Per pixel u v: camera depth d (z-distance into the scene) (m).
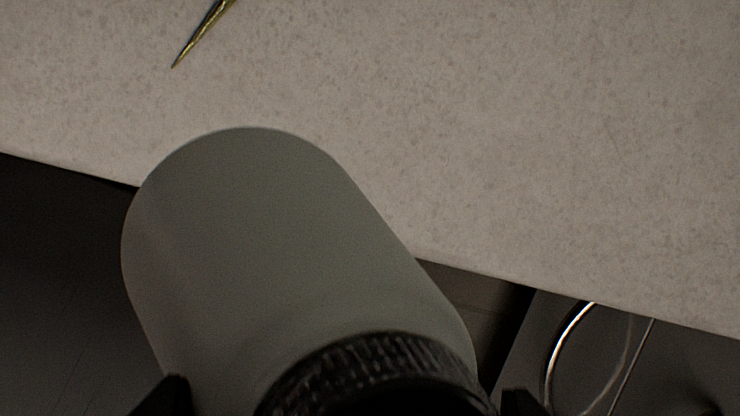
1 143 0.611
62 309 1.347
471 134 0.645
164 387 0.281
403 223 0.655
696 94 0.656
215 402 0.275
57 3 0.594
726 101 0.659
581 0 0.630
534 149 0.652
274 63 0.618
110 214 1.321
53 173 1.298
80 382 1.377
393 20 0.620
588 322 1.445
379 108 0.633
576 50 0.638
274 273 0.280
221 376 0.274
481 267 0.670
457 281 1.694
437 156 0.646
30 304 1.340
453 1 0.621
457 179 0.651
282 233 0.290
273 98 0.623
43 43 0.599
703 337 1.263
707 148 0.666
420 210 0.654
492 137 0.647
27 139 0.612
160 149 0.623
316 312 0.272
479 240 0.664
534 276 0.676
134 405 1.395
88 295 1.346
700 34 0.645
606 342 1.406
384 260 0.284
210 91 0.618
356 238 0.289
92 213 1.318
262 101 0.623
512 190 0.658
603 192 0.666
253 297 0.277
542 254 0.672
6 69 0.600
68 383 1.376
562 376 1.466
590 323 1.441
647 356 1.335
